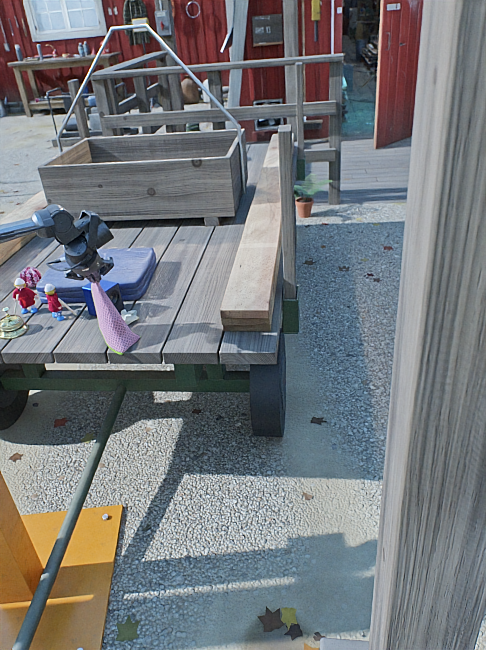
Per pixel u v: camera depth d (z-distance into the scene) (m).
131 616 1.437
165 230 2.209
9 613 1.459
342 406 2.105
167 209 2.189
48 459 1.980
